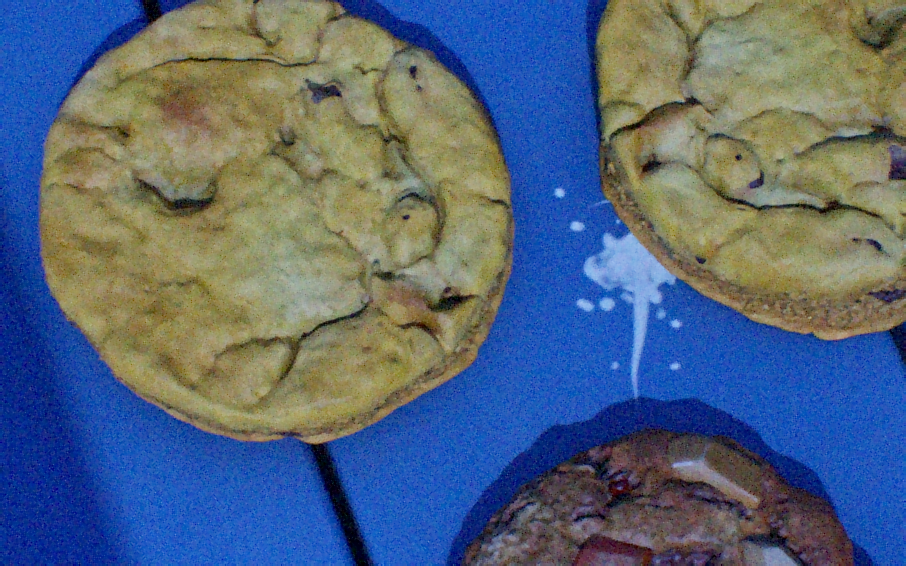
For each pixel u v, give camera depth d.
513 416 0.524
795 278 0.512
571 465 0.503
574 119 0.548
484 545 0.497
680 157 0.523
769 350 0.528
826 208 0.522
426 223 0.517
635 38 0.530
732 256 0.514
